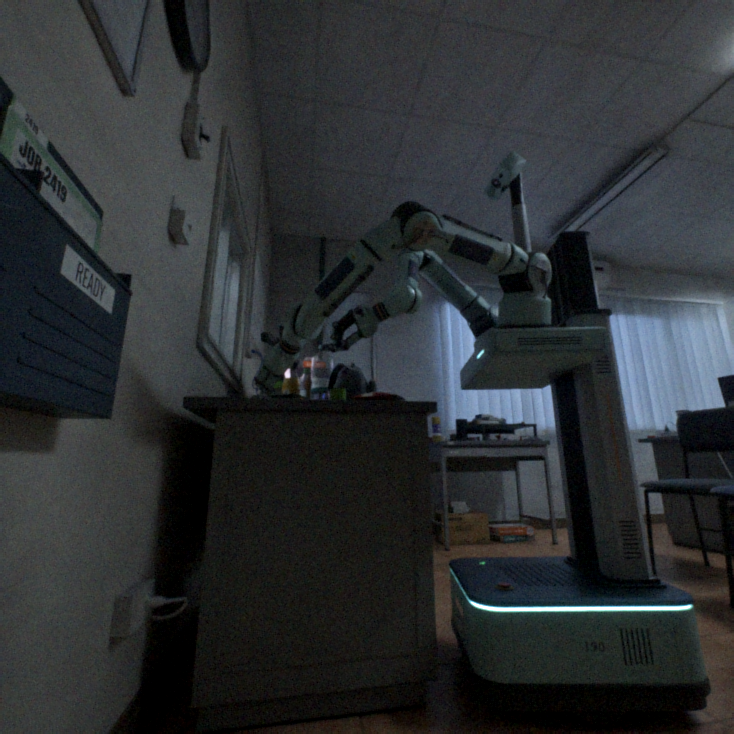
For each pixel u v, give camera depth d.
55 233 0.438
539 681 0.907
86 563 0.660
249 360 2.637
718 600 1.714
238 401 1.059
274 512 1.023
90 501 0.666
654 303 4.510
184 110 1.072
